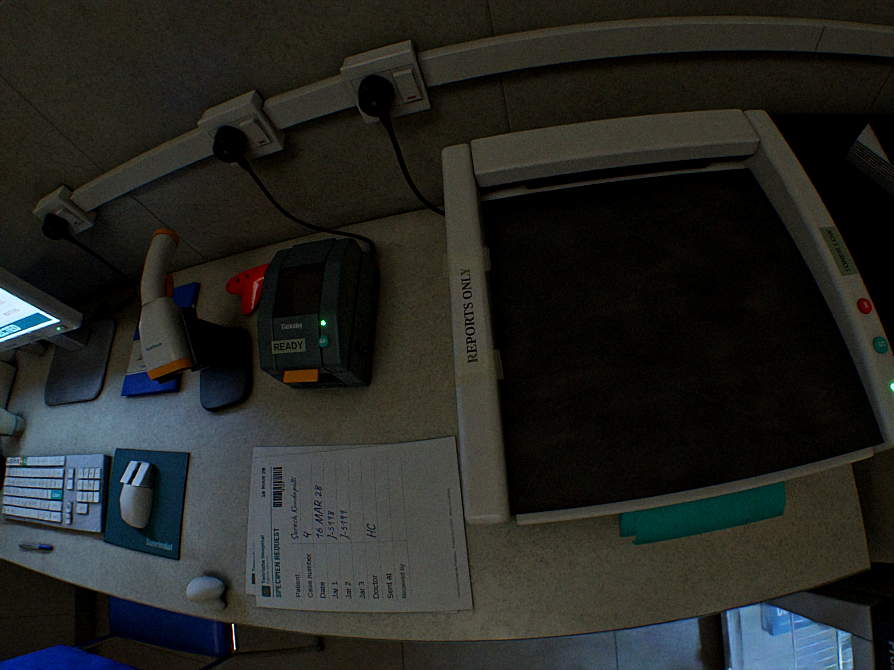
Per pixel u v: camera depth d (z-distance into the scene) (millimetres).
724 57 430
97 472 597
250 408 606
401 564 476
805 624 744
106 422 662
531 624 423
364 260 590
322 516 518
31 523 613
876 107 458
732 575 395
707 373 301
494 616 435
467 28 410
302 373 513
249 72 427
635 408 301
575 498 280
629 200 399
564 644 990
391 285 639
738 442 271
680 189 393
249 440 585
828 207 427
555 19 401
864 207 415
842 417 256
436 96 494
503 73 468
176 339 496
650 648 936
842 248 291
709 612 385
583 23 405
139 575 530
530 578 445
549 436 306
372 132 538
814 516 395
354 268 555
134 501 546
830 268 291
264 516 532
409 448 533
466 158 408
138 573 532
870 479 400
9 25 276
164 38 360
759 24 365
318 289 545
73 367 728
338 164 585
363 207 675
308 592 480
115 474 609
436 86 480
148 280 498
